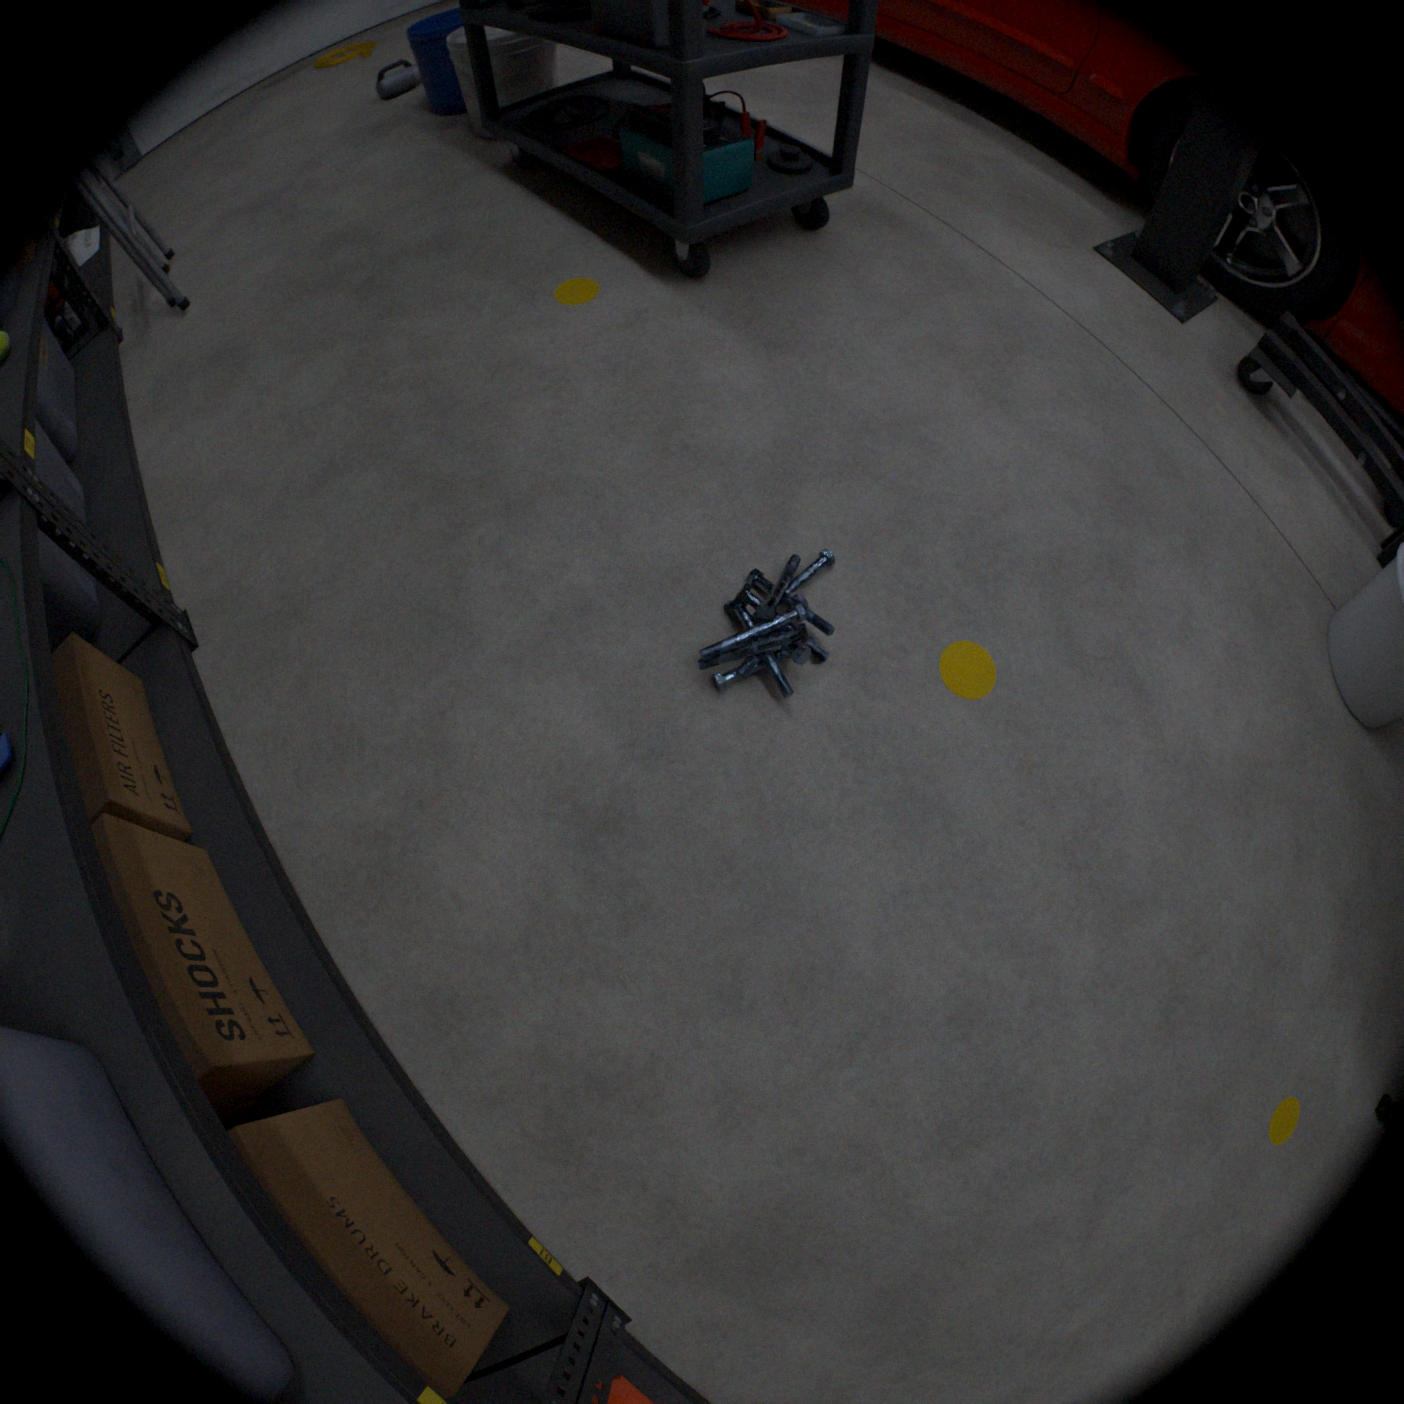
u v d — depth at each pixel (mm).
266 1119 593
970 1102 838
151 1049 406
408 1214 695
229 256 1453
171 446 1215
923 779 981
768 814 969
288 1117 635
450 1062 865
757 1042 876
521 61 1306
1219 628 1053
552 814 972
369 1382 321
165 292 1323
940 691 1020
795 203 1187
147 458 1211
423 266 1347
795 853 953
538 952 914
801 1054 869
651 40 813
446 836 962
